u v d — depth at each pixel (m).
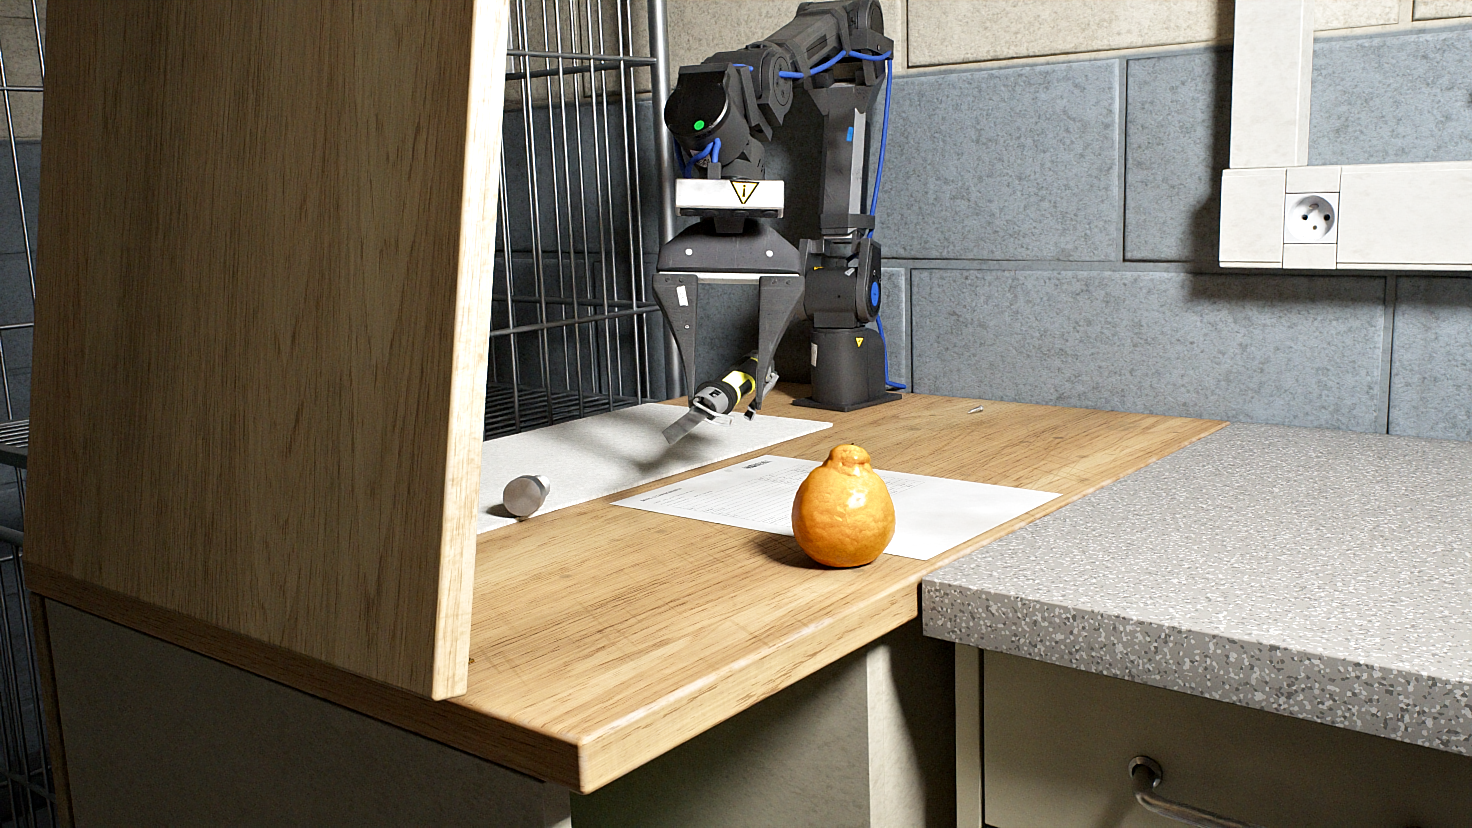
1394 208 1.144
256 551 0.764
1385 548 0.885
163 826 0.930
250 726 0.831
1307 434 1.239
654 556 0.929
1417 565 0.847
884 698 0.904
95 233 0.886
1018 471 1.138
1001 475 1.126
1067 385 1.422
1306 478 1.077
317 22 0.730
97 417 0.882
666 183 1.638
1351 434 1.232
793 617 0.793
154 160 0.838
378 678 0.692
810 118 1.573
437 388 0.664
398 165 0.684
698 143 1.114
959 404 1.458
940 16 1.444
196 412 0.806
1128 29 1.318
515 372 1.481
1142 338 1.361
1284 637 0.732
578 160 1.733
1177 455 1.175
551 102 1.752
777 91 1.189
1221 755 0.794
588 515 1.047
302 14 0.738
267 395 0.758
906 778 0.936
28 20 2.451
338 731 0.767
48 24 0.928
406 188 0.680
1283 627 0.747
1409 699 0.684
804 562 0.901
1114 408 1.393
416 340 0.674
